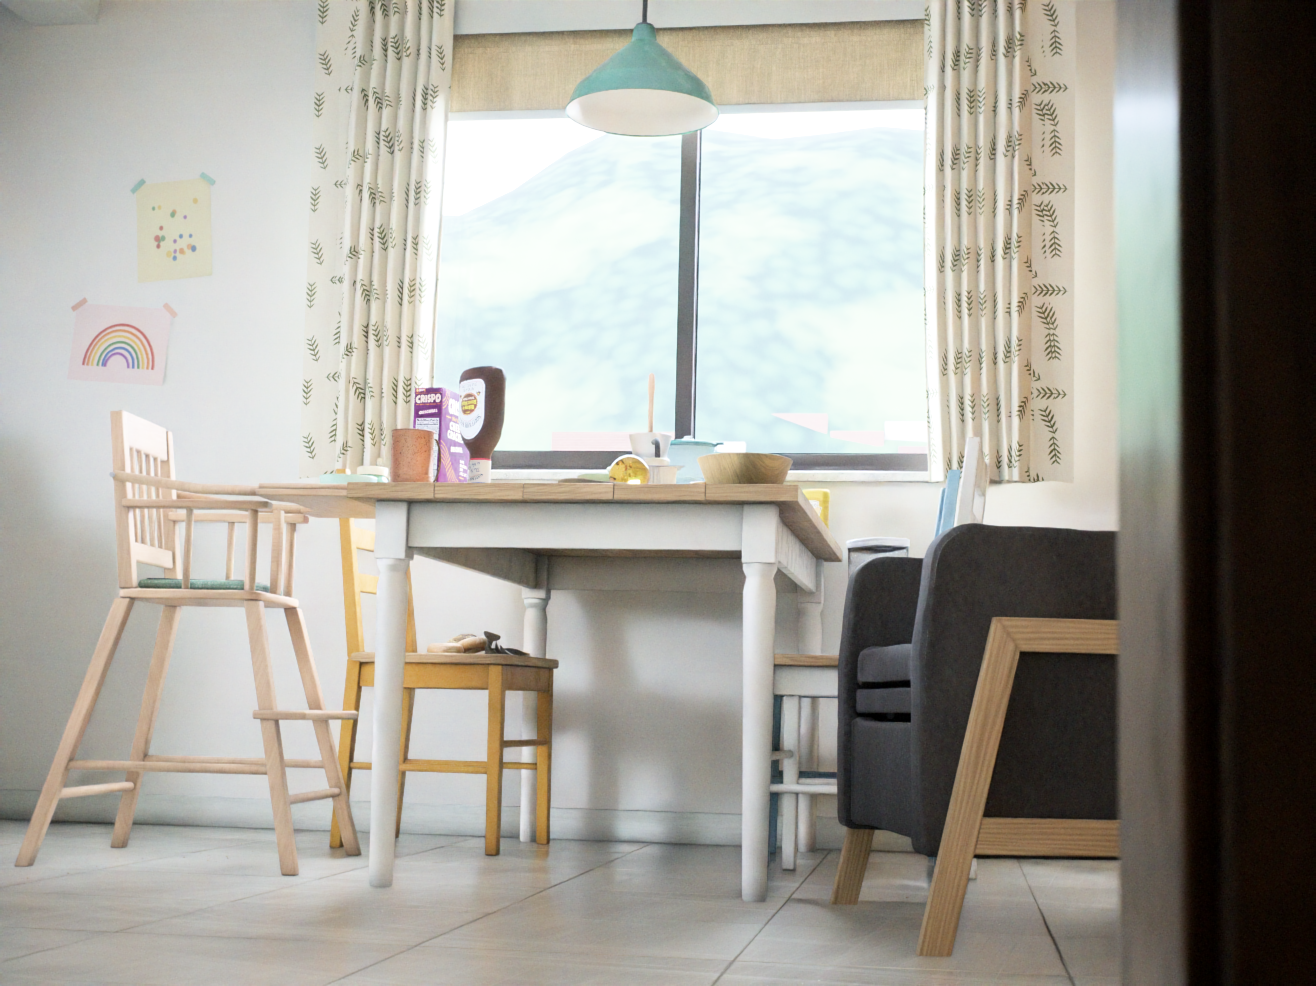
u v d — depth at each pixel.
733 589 4.718
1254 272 0.321
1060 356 4.637
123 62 5.275
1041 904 3.461
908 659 2.973
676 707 4.816
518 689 4.423
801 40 4.920
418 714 4.920
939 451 4.618
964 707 2.751
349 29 5.042
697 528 3.474
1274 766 0.310
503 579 4.451
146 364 5.153
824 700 4.759
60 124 5.283
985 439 4.602
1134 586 0.408
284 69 5.196
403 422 4.844
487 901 3.273
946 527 4.201
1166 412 0.348
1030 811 2.740
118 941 2.628
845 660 3.351
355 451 4.863
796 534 4.042
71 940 2.626
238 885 3.444
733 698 4.796
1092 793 2.751
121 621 3.844
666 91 4.366
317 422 4.917
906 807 2.881
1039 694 2.760
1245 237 0.322
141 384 5.147
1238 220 0.323
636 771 4.813
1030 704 2.758
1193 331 0.331
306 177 5.148
